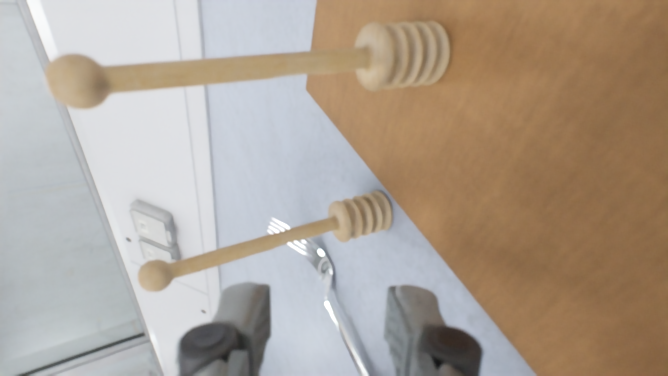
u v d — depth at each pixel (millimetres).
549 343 114
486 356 144
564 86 94
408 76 122
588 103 90
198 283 854
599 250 95
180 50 478
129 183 700
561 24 92
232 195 508
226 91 414
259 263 452
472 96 119
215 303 890
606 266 94
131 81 88
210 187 627
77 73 81
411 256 174
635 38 79
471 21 114
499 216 120
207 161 590
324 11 187
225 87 414
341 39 179
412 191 156
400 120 153
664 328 86
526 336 121
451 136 130
